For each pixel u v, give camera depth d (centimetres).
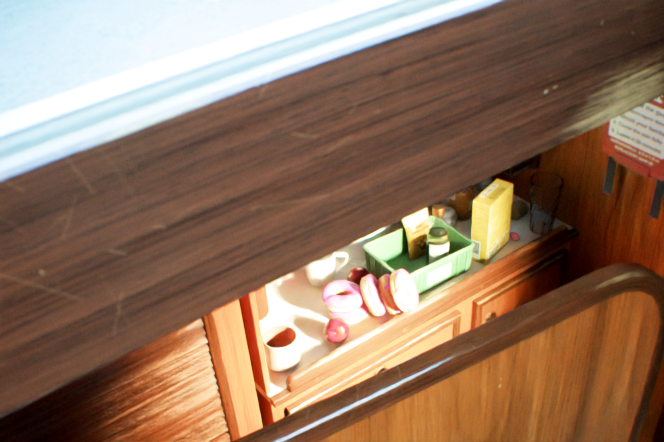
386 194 41.8
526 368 70.6
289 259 39.9
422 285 198.3
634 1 46.1
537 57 43.4
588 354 75.2
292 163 36.8
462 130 42.8
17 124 30.4
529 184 225.4
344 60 35.4
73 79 39.2
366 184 40.5
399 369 62.7
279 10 44.8
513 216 218.5
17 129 30.2
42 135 30.5
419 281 196.3
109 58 41.3
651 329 79.3
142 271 34.7
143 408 155.9
